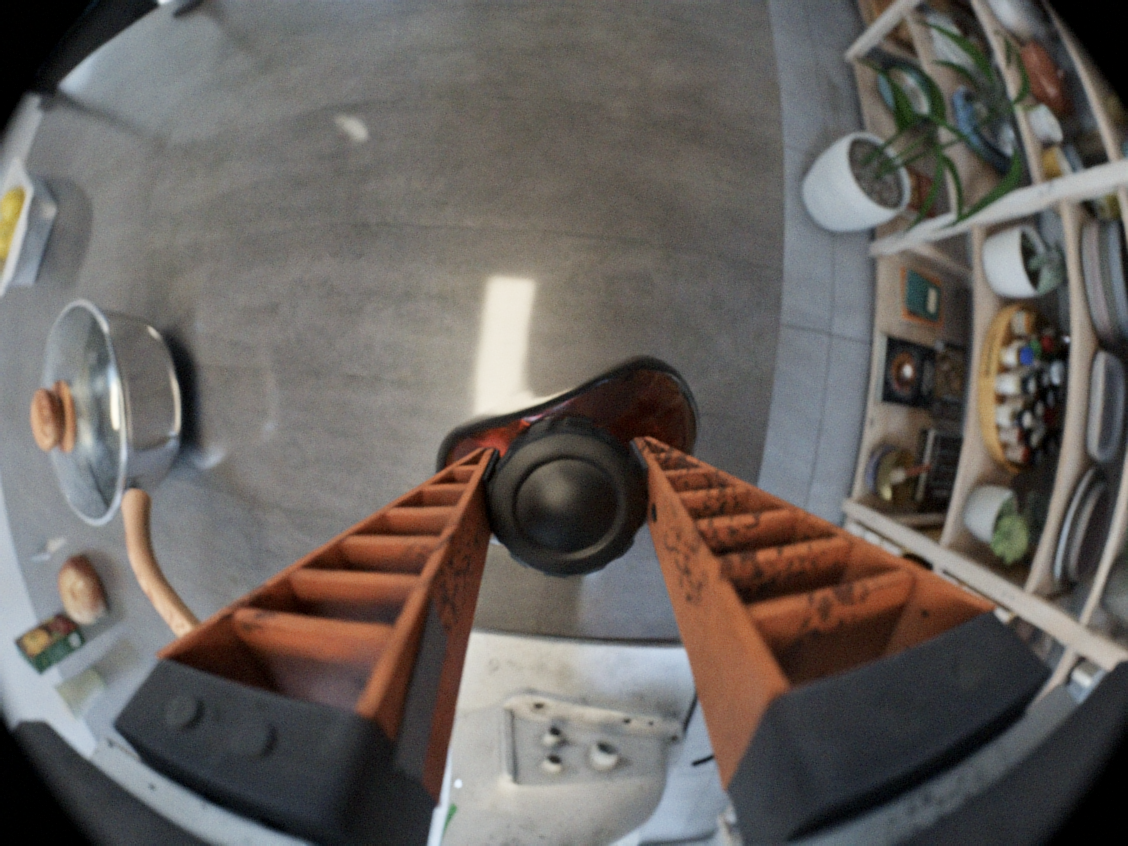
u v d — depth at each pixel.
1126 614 0.215
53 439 0.154
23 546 0.312
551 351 0.288
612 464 0.081
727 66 0.256
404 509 0.073
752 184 0.272
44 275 0.256
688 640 0.058
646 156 0.269
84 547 0.308
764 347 0.289
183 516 0.301
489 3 0.245
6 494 0.298
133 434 0.201
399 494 0.299
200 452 0.293
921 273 1.057
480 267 0.279
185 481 0.297
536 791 0.230
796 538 0.062
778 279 0.282
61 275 0.259
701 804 1.408
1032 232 0.519
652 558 0.308
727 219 0.276
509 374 0.289
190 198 0.261
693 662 0.055
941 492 1.086
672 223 0.276
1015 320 0.638
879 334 1.080
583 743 0.287
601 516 0.082
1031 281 0.553
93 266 0.262
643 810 0.248
